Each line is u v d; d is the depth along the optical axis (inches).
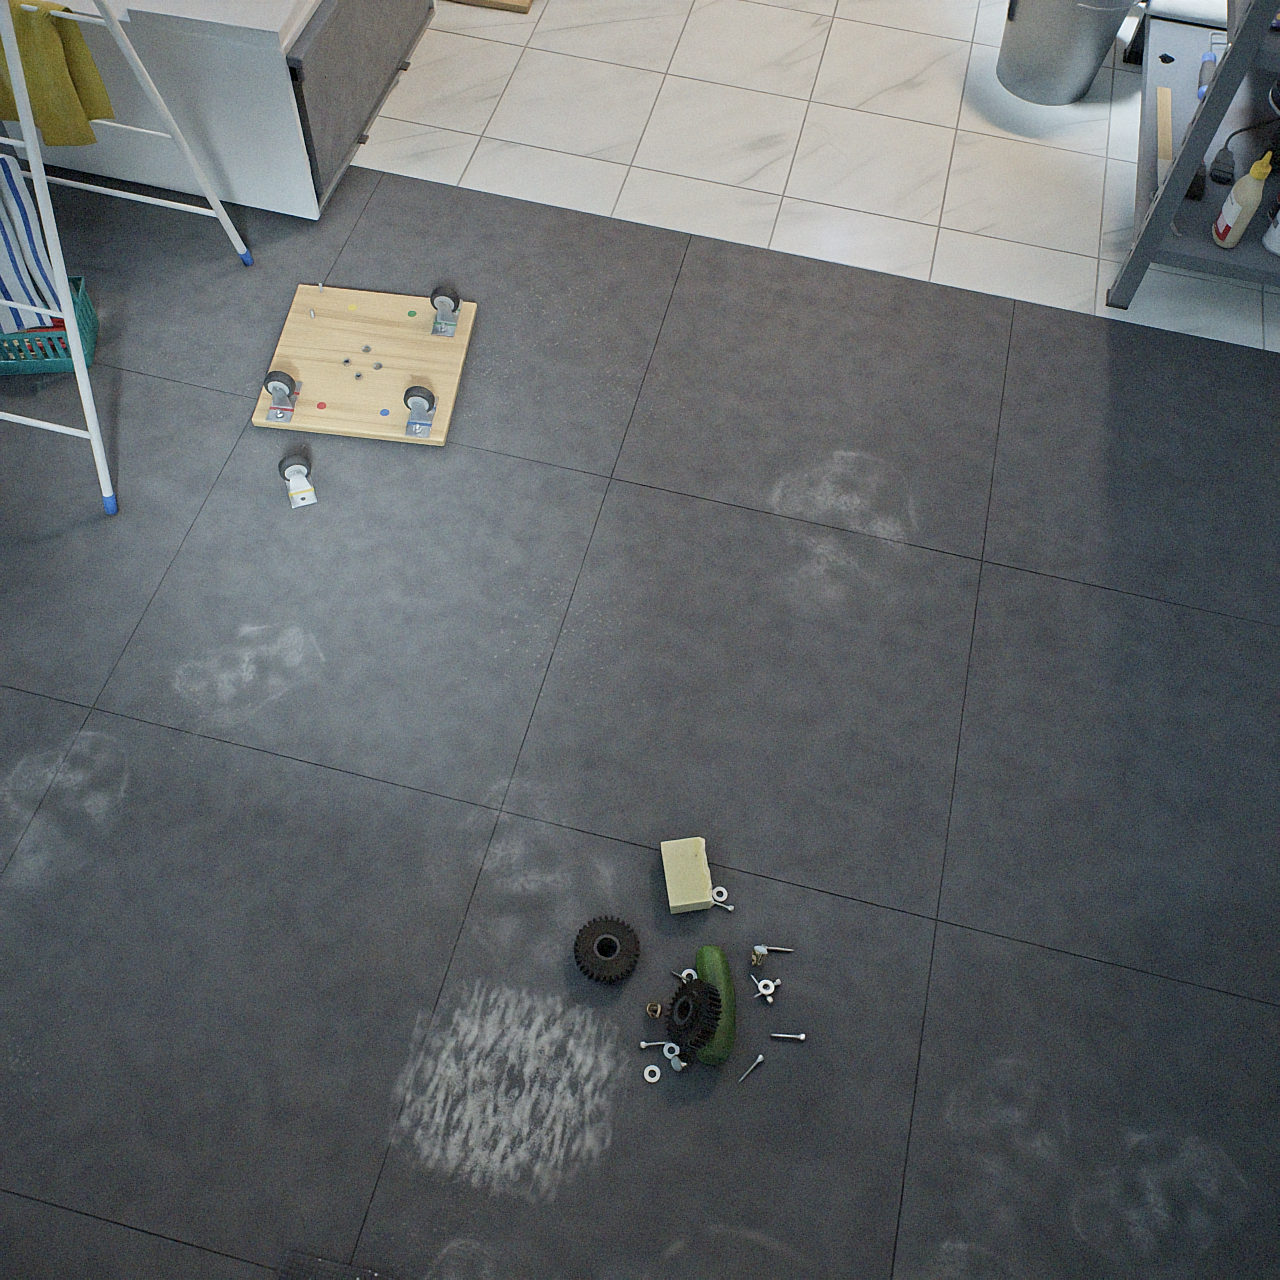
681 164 97.73
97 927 64.68
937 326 89.62
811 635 75.63
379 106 98.19
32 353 84.22
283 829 67.86
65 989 62.98
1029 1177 60.14
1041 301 91.36
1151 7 99.86
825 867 67.94
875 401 85.66
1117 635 76.49
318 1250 57.32
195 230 91.78
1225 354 89.29
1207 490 82.71
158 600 75.12
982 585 78.04
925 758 71.61
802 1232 58.49
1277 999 65.13
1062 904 67.37
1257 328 90.78
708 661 74.40
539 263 91.39
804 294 90.79
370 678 72.92
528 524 79.12
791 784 70.44
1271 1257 58.72
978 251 93.88
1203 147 79.61
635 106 101.23
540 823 68.63
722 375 86.36
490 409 83.94
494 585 76.62
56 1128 59.58
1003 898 67.42
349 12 88.91
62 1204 57.89
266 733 70.81
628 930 64.52
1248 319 91.23
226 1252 57.13
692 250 92.73
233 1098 60.59
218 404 83.25
